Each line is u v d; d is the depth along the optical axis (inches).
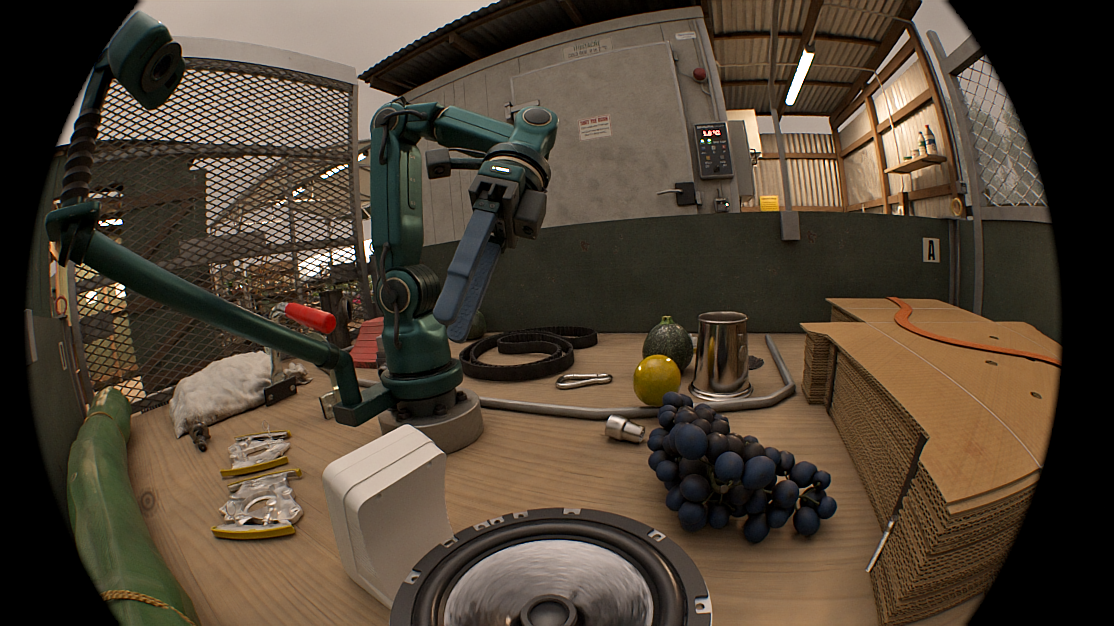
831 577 6.76
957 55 9.20
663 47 67.85
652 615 5.56
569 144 83.91
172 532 8.79
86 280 15.63
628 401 22.16
